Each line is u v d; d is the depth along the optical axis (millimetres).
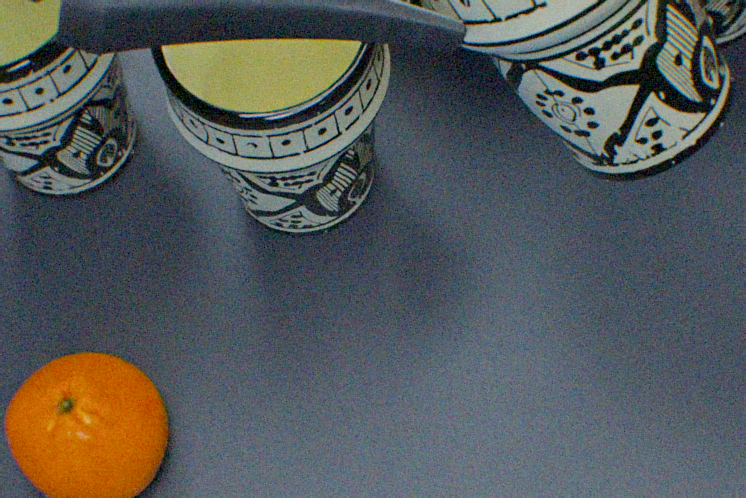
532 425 576
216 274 615
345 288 607
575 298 596
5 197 639
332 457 578
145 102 652
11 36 617
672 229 605
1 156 601
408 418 582
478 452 574
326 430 583
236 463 580
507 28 431
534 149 626
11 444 556
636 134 472
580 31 432
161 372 599
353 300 605
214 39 428
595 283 598
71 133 585
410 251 611
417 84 644
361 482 573
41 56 529
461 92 640
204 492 577
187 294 612
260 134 519
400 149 631
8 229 632
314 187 572
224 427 587
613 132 471
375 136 635
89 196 635
